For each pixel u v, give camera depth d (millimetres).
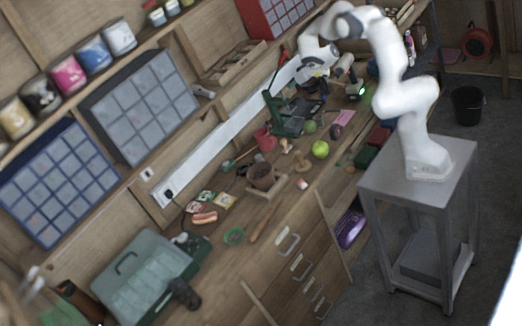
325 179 2206
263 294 1708
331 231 1988
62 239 1375
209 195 1955
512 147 2490
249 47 1952
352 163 2291
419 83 1328
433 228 2324
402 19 2487
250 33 2034
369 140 2287
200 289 1534
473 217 1774
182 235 1717
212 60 1970
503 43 2565
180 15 1549
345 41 2455
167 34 1590
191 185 2030
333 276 2105
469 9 3009
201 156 1983
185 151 1964
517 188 2241
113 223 1755
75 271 1657
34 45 1331
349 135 1881
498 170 2410
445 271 1617
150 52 1602
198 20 1863
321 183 2197
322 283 1975
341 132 1905
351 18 1334
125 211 1789
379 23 1299
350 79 2032
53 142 1303
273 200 1756
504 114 2747
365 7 1376
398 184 1537
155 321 1494
